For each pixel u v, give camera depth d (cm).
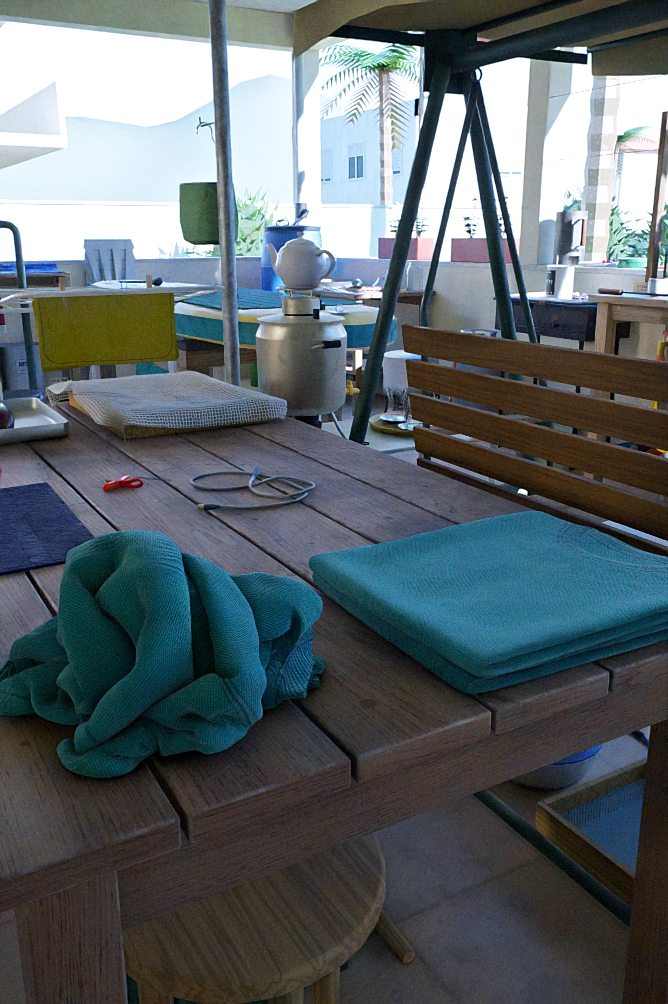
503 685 71.7
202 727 61.2
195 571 67.8
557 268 416.6
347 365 568.9
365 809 71.1
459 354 176.9
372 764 63.7
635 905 100.6
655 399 136.5
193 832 57.3
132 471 138.3
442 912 149.6
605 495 152.5
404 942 140.2
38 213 1259.0
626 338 426.1
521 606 78.6
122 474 136.7
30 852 53.5
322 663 75.2
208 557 101.5
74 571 66.7
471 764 76.0
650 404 419.4
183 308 300.9
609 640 76.2
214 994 82.3
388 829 170.2
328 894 92.8
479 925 146.8
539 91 452.1
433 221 1590.0
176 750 61.1
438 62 190.2
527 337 486.1
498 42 177.9
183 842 63.0
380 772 64.3
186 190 223.9
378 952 141.5
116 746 60.4
